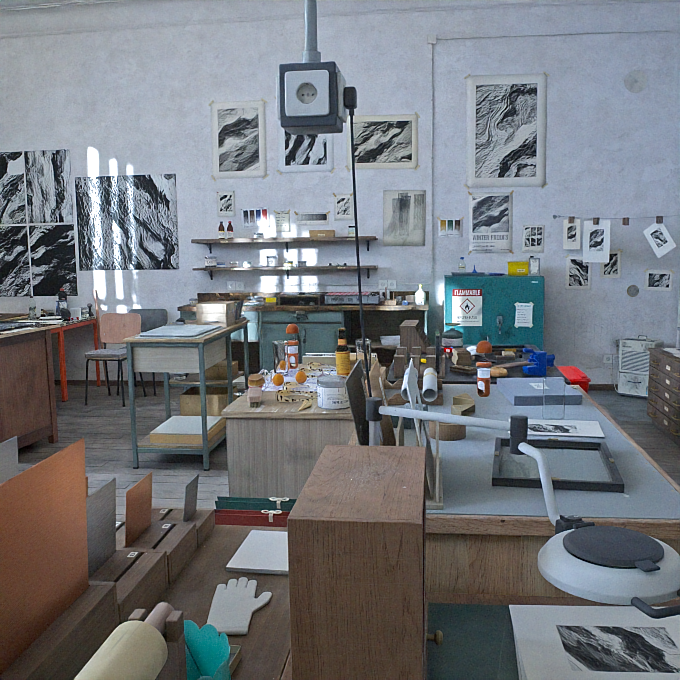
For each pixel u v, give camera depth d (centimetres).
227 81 727.0
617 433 218.7
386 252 730.9
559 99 690.0
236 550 173.6
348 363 300.9
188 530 168.1
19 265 781.7
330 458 126.6
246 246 747.9
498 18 686.7
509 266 687.4
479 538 157.3
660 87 677.0
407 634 99.3
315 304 699.5
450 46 695.8
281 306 685.7
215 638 114.4
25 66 750.8
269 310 687.6
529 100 693.5
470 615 143.2
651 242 628.6
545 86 689.9
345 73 711.6
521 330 673.6
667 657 123.6
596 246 672.3
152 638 71.7
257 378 277.5
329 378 261.7
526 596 150.5
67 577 119.4
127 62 736.9
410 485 111.9
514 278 667.9
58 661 108.4
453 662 127.0
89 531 139.8
